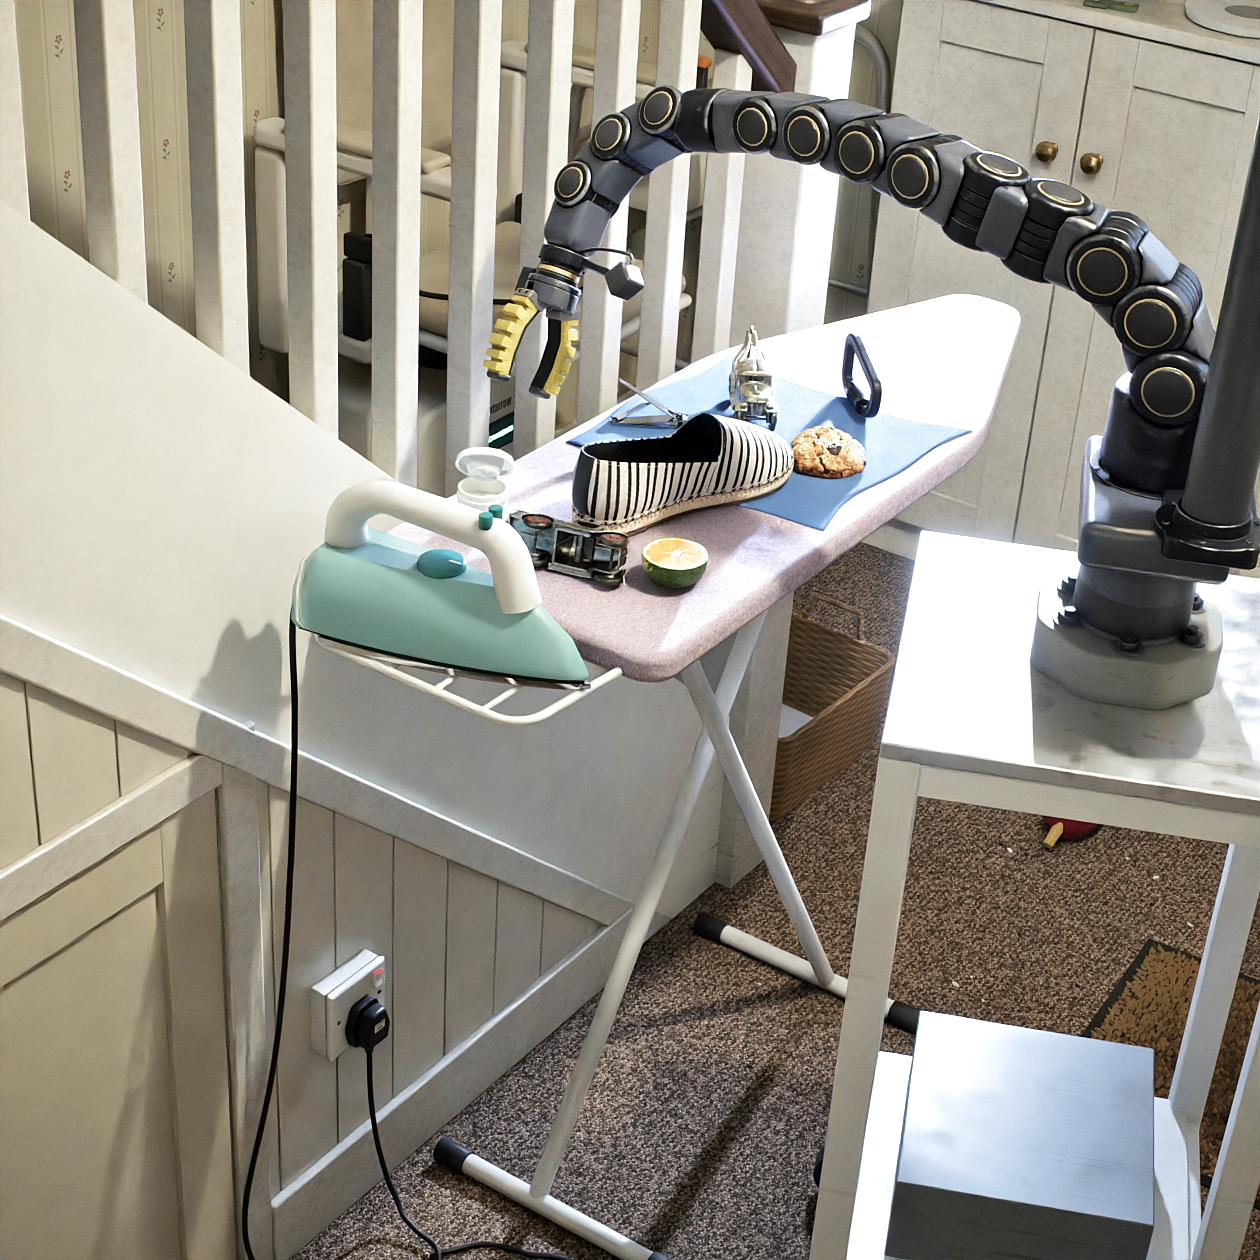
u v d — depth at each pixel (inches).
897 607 148.04
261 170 121.58
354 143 116.68
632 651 75.44
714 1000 112.41
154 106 116.83
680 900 118.04
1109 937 118.74
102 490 71.05
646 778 109.92
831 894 120.59
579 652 76.53
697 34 91.33
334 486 81.10
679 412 90.36
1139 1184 84.89
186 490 74.42
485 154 82.10
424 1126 101.83
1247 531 69.51
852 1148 80.73
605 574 78.80
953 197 71.71
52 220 113.57
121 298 68.89
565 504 84.22
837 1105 79.88
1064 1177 85.00
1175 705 75.06
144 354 70.57
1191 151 130.37
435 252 131.53
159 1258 88.76
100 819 75.75
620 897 111.02
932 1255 85.79
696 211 157.59
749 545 82.29
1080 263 70.13
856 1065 78.82
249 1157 90.62
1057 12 130.83
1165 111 130.31
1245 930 89.42
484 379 86.92
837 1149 80.89
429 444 127.97
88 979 79.11
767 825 99.39
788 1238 98.67
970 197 71.28
